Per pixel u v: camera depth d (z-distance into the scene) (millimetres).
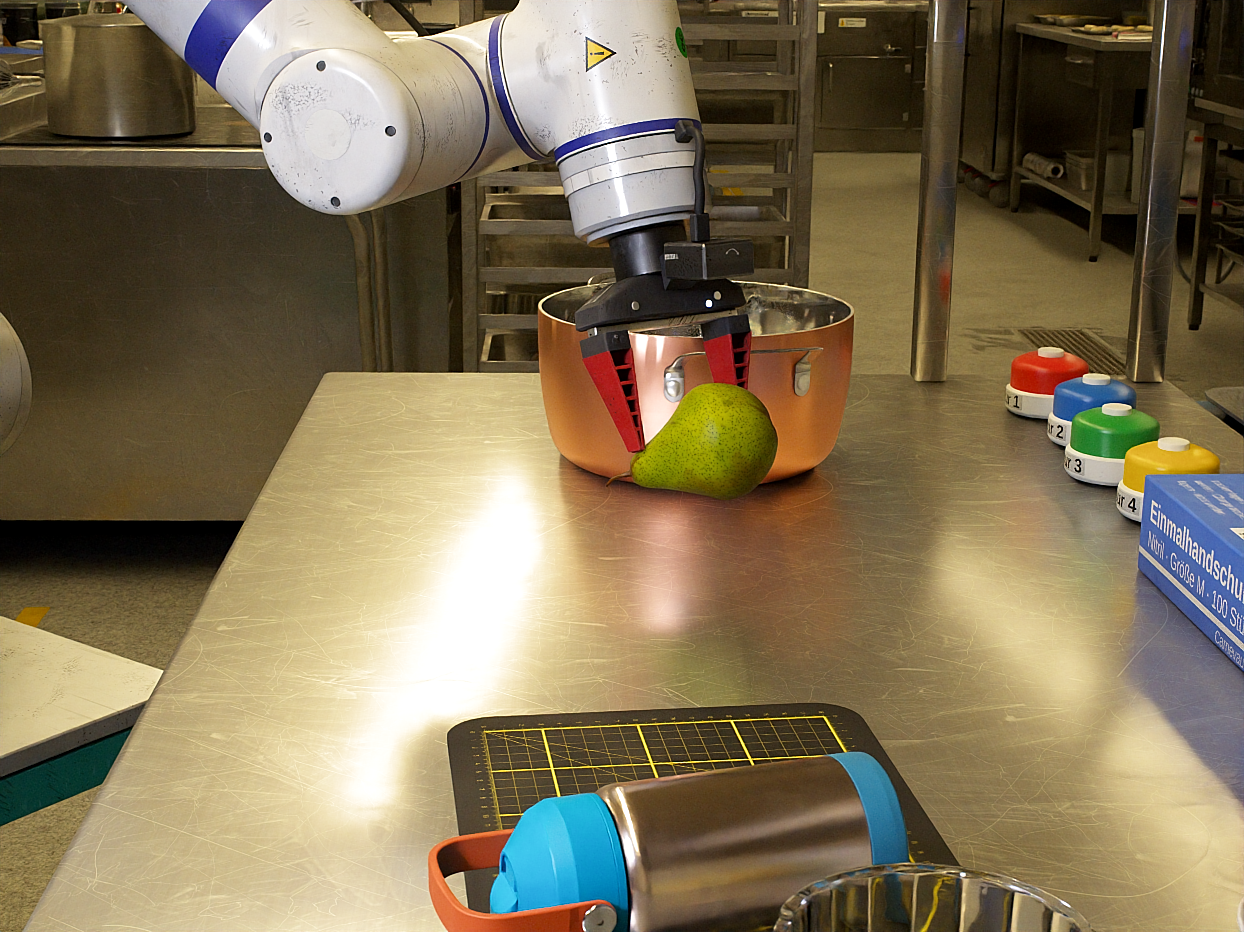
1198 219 6621
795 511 1412
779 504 1429
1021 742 1011
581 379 1451
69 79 3819
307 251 3800
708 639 1154
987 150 9551
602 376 1268
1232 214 8386
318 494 1443
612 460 1459
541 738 1003
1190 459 1370
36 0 10058
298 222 3784
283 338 3844
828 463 1541
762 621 1185
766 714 1037
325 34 1171
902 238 8692
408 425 1646
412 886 853
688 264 1237
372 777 962
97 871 863
